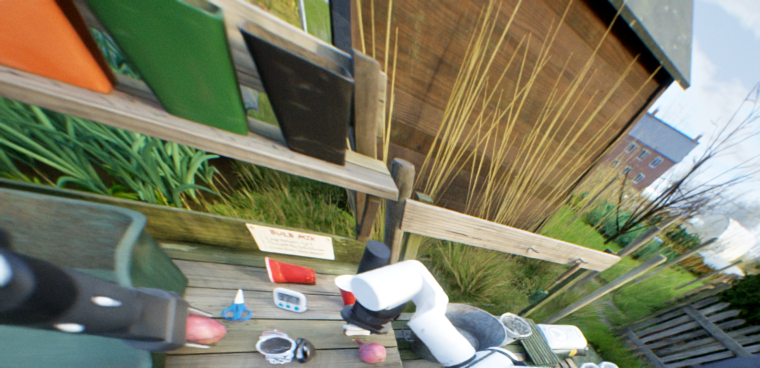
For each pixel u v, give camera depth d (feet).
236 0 0.898
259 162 1.015
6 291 0.487
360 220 1.841
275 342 1.495
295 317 1.697
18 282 0.496
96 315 0.634
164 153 4.332
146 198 4.329
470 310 3.206
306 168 1.071
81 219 1.139
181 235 1.687
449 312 3.221
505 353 1.095
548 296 3.931
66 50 0.721
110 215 1.149
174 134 0.879
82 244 1.245
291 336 1.597
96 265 1.369
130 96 0.875
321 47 1.044
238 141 0.961
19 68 0.735
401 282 0.900
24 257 0.520
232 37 0.976
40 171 4.231
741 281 8.884
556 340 5.037
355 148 1.366
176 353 1.293
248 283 1.730
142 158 4.145
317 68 0.827
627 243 18.824
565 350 5.402
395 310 1.147
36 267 0.524
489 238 2.207
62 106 0.765
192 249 1.732
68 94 0.753
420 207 1.743
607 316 10.029
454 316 3.342
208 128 0.938
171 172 4.555
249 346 1.456
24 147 3.937
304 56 0.958
